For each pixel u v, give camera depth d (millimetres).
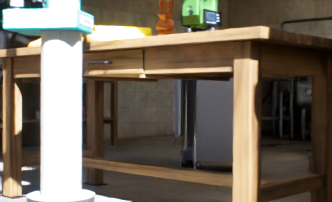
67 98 2294
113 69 2498
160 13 2783
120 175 3916
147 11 7377
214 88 3995
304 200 3024
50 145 2293
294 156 5214
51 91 2288
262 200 2100
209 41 2074
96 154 3487
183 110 4140
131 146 6118
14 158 3054
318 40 2236
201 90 3982
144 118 7365
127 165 2857
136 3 7228
